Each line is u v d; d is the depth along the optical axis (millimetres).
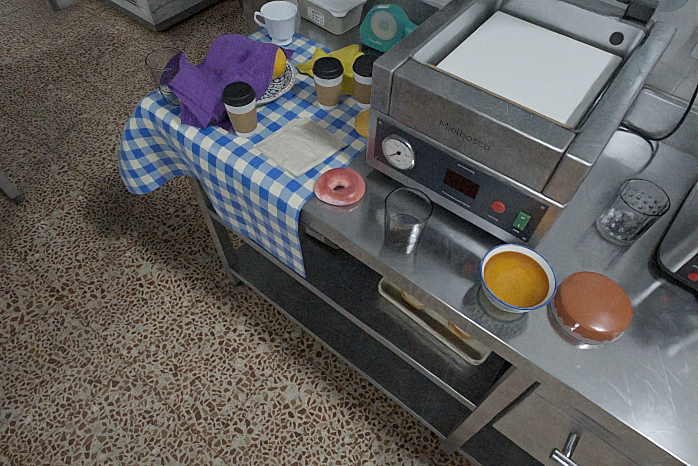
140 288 1716
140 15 2623
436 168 777
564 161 615
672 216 868
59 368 1534
